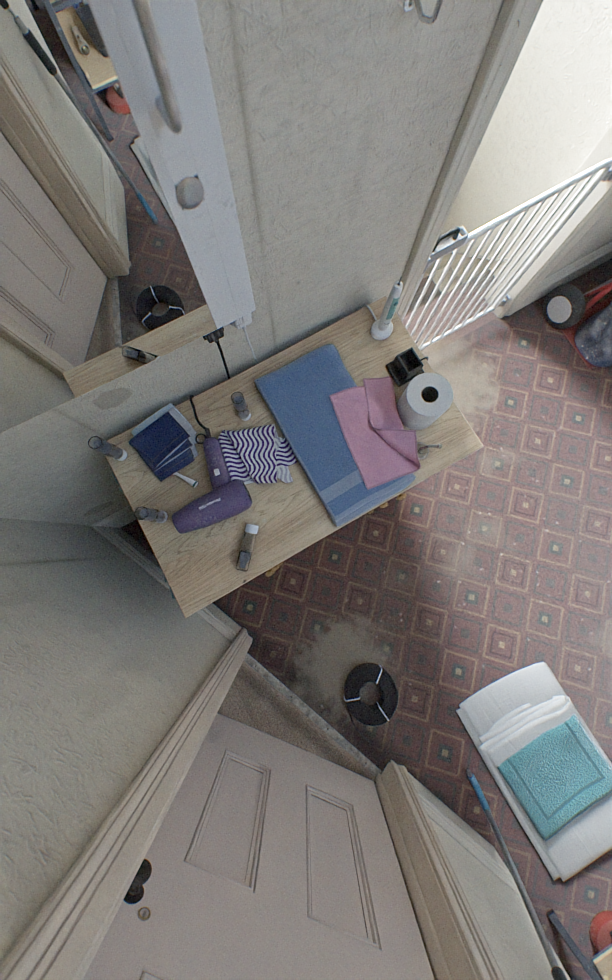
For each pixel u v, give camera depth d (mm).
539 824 1513
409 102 599
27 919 402
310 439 940
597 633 1669
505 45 571
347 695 1572
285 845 1071
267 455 947
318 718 1602
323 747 1588
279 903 902
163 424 926
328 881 1029
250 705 1612
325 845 1146
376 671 1587
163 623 1215
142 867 806
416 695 1622
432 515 1749
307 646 1651
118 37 253
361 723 1603
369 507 916
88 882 452
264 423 968
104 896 456
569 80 1299
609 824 1521
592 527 1744
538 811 1520
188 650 1171
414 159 705
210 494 865
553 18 1249
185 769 720
